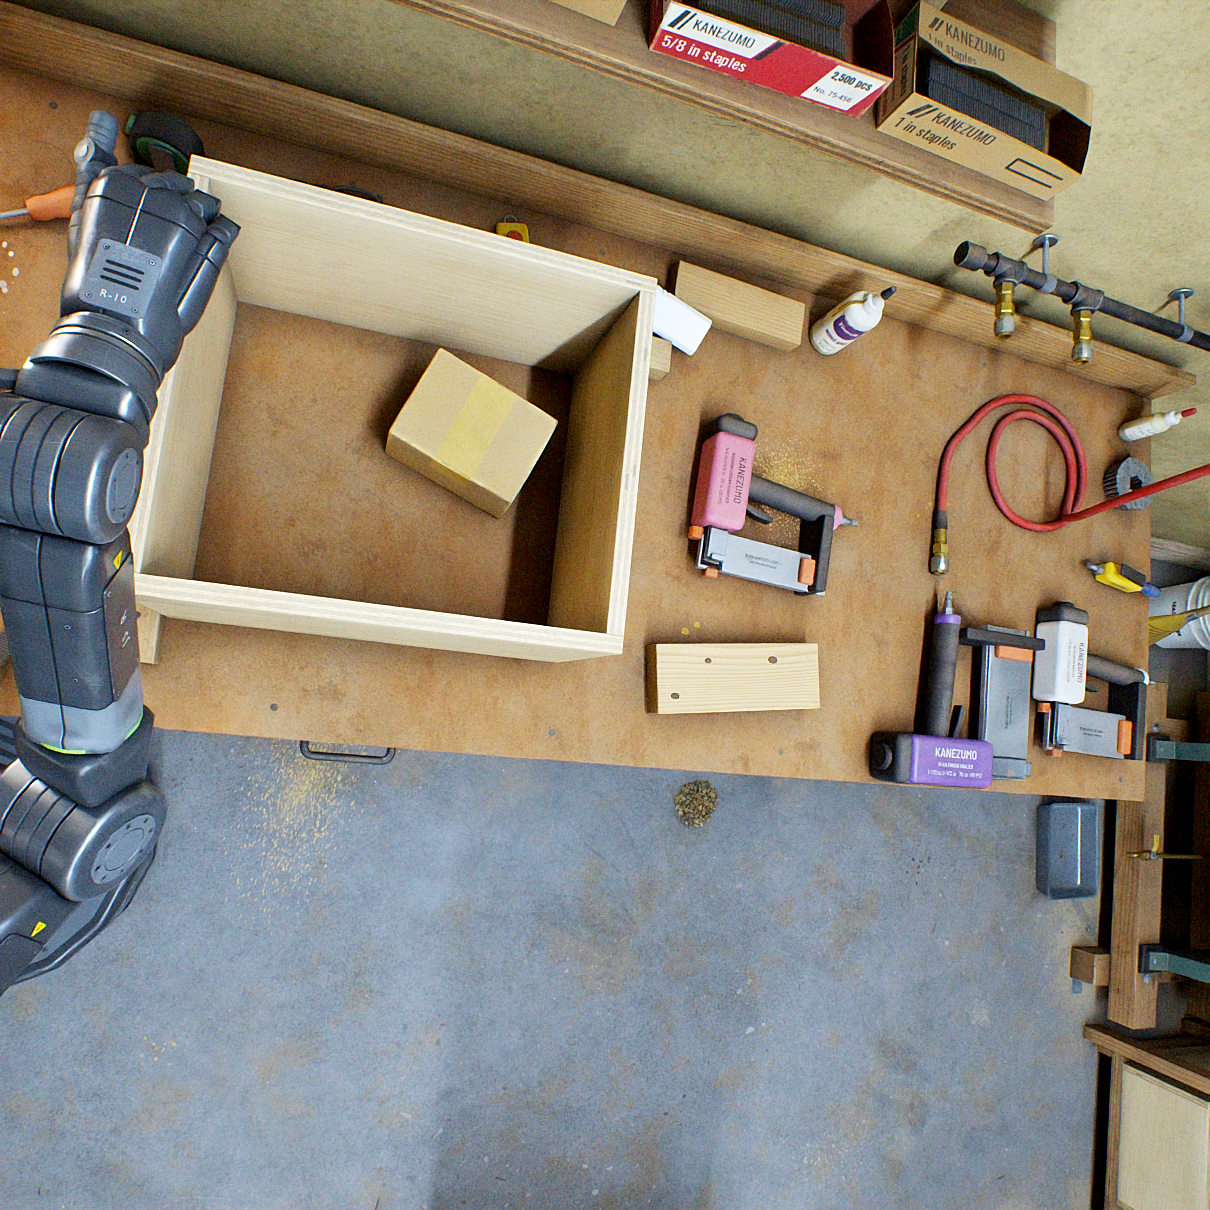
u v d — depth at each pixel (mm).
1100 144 920
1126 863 2349
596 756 1057
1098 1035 2369
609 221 1089
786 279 1190
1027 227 750
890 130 678
